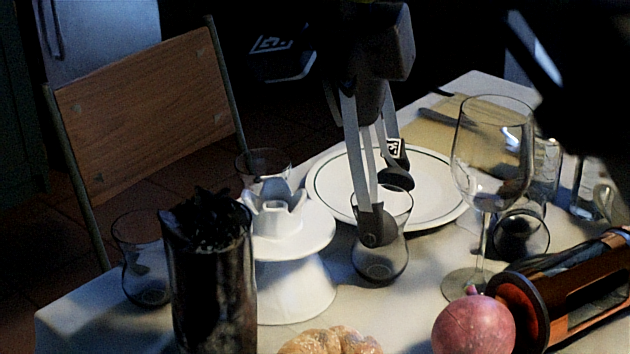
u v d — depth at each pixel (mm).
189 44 1256
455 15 2411
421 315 726
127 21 2471
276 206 740
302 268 737
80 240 2295
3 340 1974
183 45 1251
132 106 1220
